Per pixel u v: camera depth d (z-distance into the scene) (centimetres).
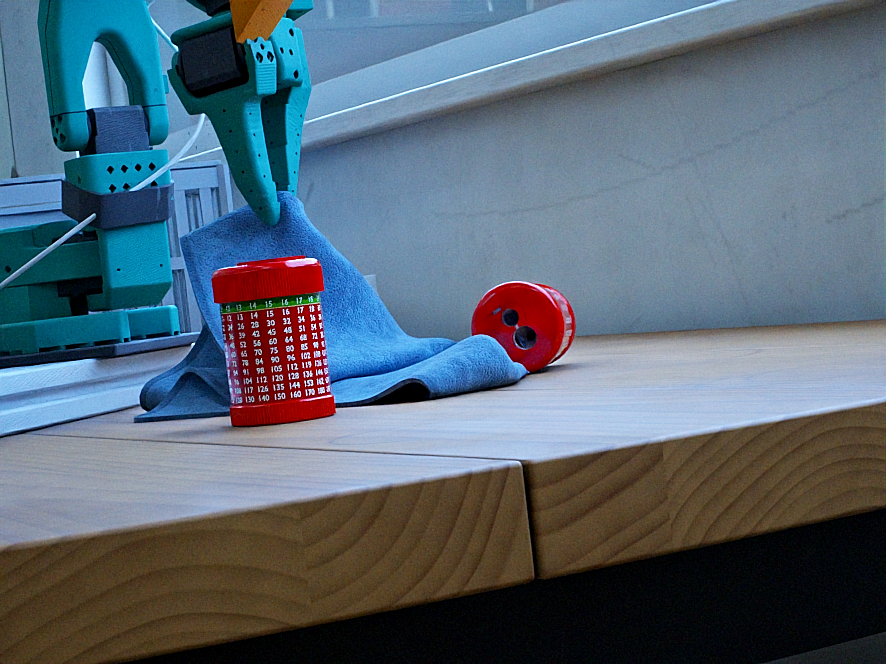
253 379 82.1
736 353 95.5
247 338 82.1
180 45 94.4
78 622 48.7
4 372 97.2
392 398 91.2
